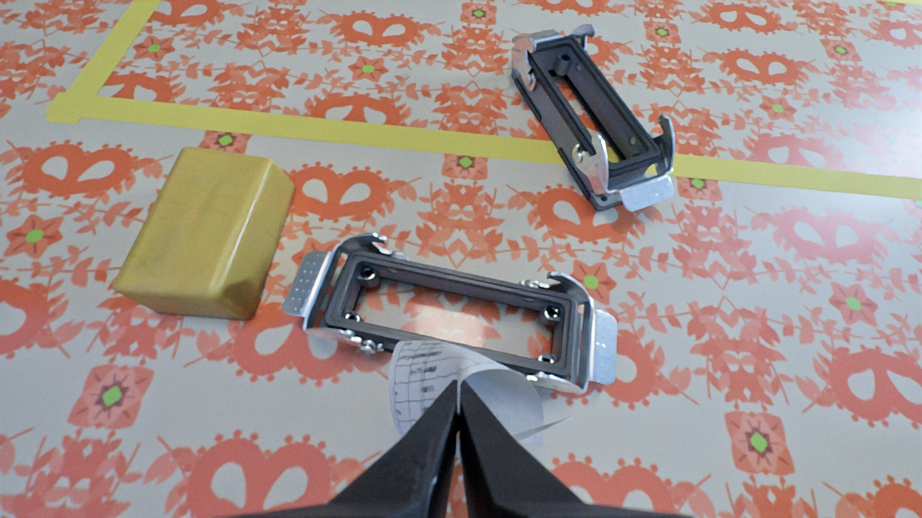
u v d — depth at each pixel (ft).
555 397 0.631
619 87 0.960
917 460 0.624
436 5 1.056
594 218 0.787
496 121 0.886
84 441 0.564
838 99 0.991
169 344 0.630
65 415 0.577
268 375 0.619
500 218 0.773
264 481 0.557
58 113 0.818
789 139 0.918
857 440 0.631
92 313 0.644
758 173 0.865
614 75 0.978
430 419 0.301
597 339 0.599
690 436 0.618
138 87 0.864
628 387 0.646
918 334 0.720
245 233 0.618
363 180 0.793
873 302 0.743
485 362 0.427
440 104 0.898
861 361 0.690
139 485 0.545
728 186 0.845
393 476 0.228
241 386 0.610
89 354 0.616
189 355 0.625
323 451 0.578
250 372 0.619
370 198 0.775
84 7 0.966
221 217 0.612
